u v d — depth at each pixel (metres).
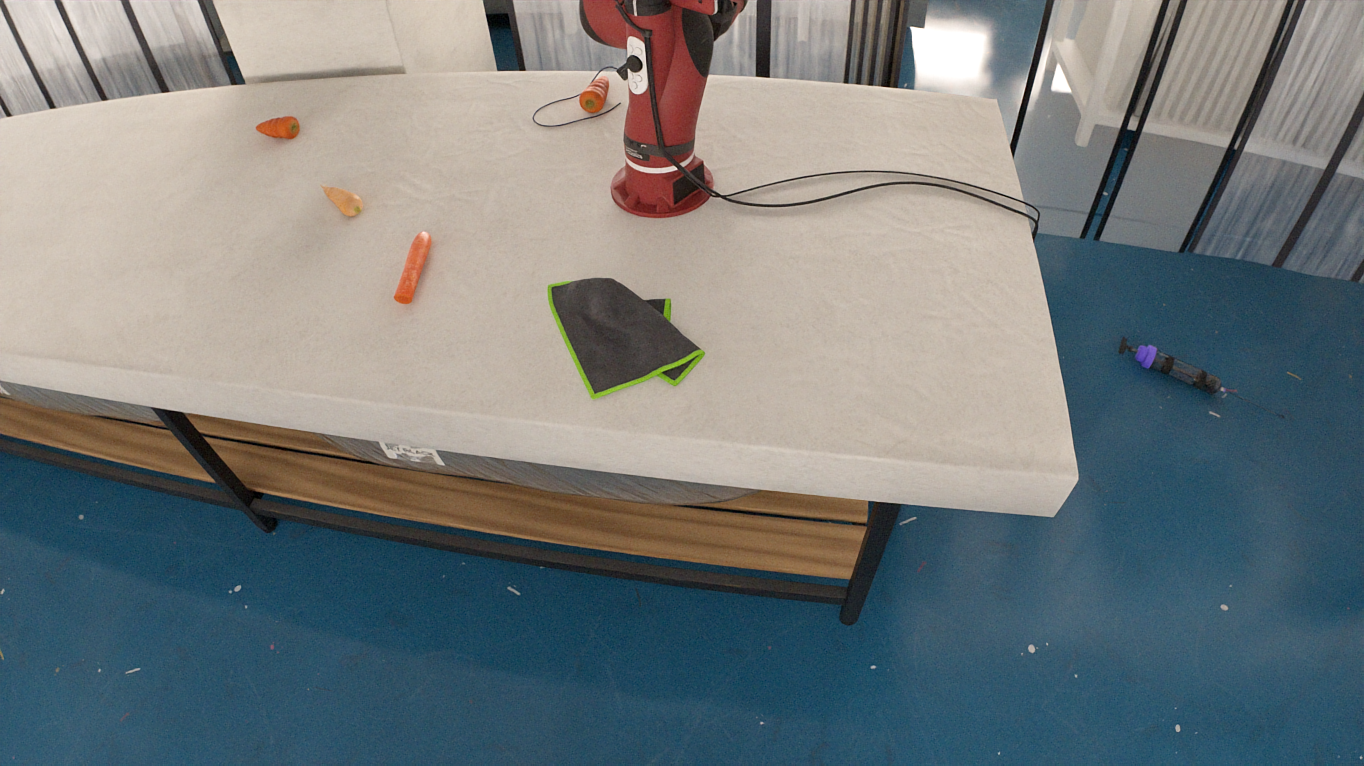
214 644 1.736
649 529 1.763
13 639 1.703
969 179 1.531
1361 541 1.774
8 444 1.990
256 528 1.959
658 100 1.321
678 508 1.796
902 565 1.849
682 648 1.738
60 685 1.630
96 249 1.538
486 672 1.707
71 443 1.965
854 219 1.453
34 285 1.475
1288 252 2.279
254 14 1.887
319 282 1.400
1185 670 1.612
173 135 1.852
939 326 1.267
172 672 1.680
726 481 1.211
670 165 1.419
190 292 1.410
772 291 1.330
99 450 1.946
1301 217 2.158
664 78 1.296
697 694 1.667
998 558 1.845
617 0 1.233
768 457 1.141
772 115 1.699
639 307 1.293
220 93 1.986
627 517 1.784
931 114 1.696
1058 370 1.199
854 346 1.246
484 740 1.603
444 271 1.398
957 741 1.564
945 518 1.927
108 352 1.312
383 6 1.847
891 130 1.653
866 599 1.797
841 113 1.700
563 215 1.487
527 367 1.240
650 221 1.463
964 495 1.143
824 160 1.578
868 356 1.231
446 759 1.573
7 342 1.354
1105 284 2.460
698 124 1.682
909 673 1.674
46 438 1.980
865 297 1.315
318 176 1.638
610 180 1.555
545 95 1.801
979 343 1.241
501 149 1.652
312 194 1.592
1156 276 2.483
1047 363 1.210
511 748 1.592
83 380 1.341
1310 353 2.235
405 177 1.608
